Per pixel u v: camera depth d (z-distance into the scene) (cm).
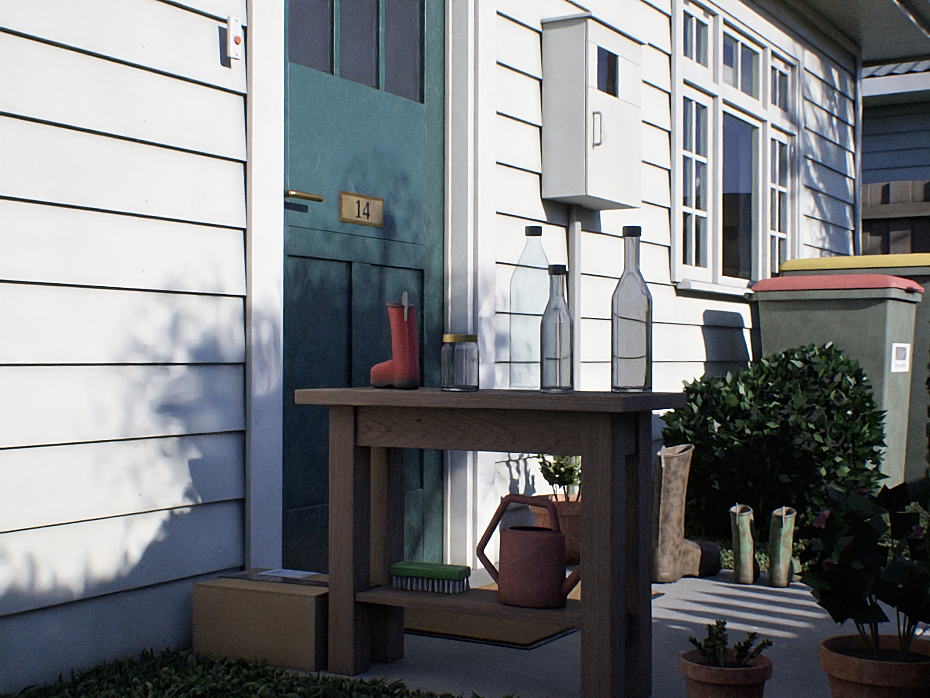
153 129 263.4
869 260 556.3
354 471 247.7
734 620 301.7
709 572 360.5
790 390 423.3
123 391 256.9
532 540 232.9
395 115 352.5
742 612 311.2
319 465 324.9
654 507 350.9
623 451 224.0
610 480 219.9
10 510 232.7
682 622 299.1
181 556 270.4
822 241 691.0
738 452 418.6
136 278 259.1
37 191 237.8
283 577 270.0
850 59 742.0
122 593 257.3
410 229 358.8
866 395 433.3
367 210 340.6
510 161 393.0
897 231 864.8
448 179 373.0
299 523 316.0
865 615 194.5
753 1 593.9
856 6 665.3
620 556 222.8
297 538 315.3
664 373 501.3
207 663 253.3
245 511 287.0
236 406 285.4
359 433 247.8
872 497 212.1
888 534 437.1
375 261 344.1
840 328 503.5
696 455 425.5
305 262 320.1
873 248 874.0
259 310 288.6
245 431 289.3
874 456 425.7
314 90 321.5
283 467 310.7
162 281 265.3
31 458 237.8
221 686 232.4
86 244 248.6
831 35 699.5
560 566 233.4
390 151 350.4
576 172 404.3
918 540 194.6
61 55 244.2
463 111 372.0
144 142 262.8
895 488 204.5
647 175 487.0
